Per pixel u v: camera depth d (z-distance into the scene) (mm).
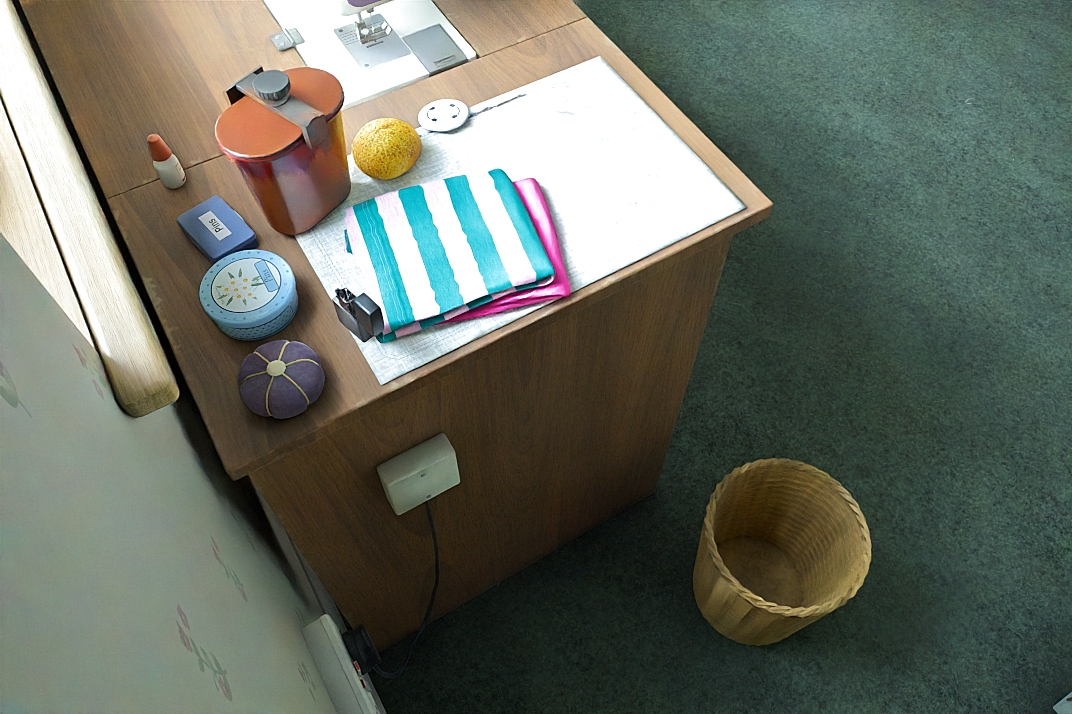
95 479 385
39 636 242
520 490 1151
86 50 1012
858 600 1408
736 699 1323
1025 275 1780
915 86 2096
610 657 1355
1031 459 1550
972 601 1409
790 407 1604
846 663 1353
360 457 849
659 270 864
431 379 785
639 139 937
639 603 1402
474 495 1079
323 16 1046
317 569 993
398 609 1249
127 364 530
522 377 906
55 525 302
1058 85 2103
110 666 286
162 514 491
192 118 951
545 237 840
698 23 2221
